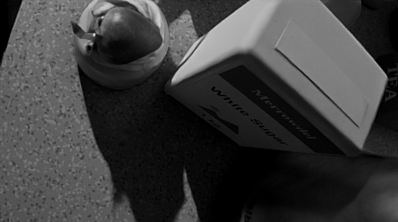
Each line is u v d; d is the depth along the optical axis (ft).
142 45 0.662
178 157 0.887
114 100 0.831
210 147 0.926
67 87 0.786
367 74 0.518
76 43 0.709
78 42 0.694
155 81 0.876
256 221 0.740
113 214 0.808
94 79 0.775
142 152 0.850
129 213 0.825
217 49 0.546
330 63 0.481
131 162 0.837
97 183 0.799
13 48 0.735
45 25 0.770
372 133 1.201
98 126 0.811
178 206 0.878
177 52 0.906
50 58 0.772
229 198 0.888
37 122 0.751
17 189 0.718
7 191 0.707
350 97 0.494
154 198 0.854
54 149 0.763
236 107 0.629
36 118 0.750
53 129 0.766
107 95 0.825
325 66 0.476
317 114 0.469
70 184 0.772
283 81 0.447
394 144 1.261
